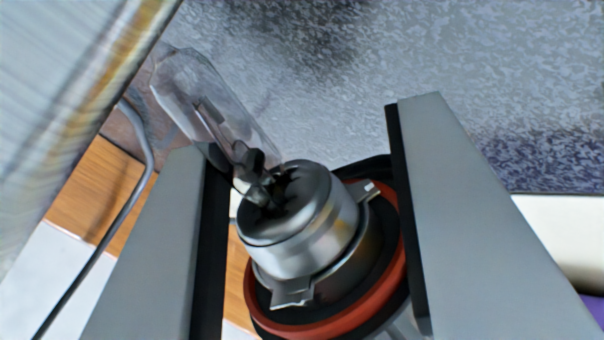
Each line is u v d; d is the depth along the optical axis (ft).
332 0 0.581
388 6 0.552
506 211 0.226
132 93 1.069
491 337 0.197
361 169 0.365
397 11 0.553
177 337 0.232
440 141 0.257
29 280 1.378
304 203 0.273
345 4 0.578
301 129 0.883
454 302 0.208
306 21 0.632
